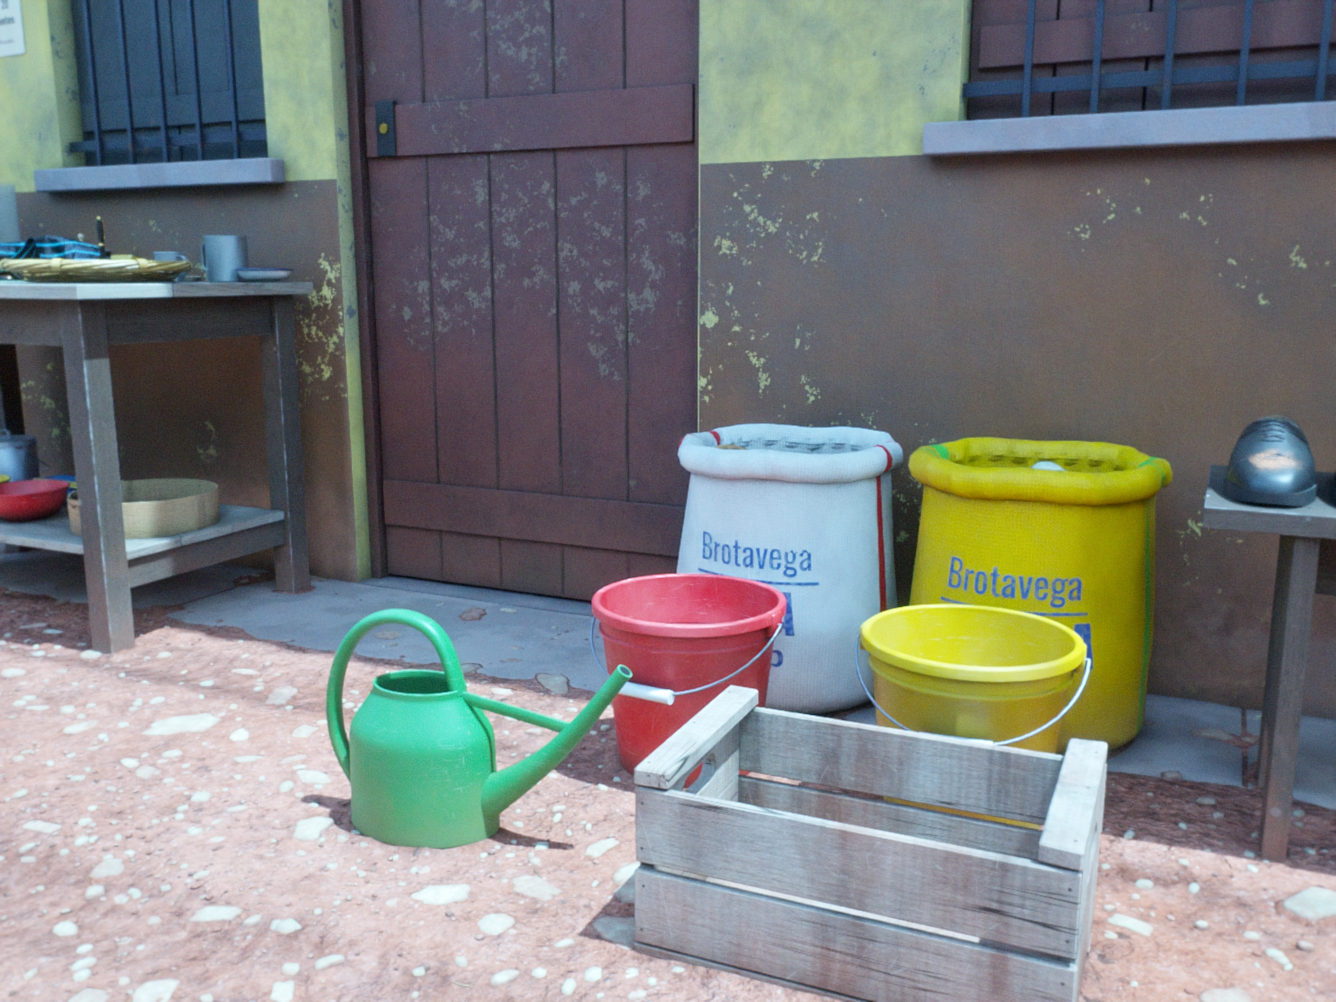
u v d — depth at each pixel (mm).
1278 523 1414
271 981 1250
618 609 1841
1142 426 2023
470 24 2523
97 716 1991
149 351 3001
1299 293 1887
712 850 1239
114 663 2275
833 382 2243
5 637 2439
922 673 1478
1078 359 2047
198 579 2872
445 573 2811
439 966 1279
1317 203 1854
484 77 2531
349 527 2819
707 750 1347
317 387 2785
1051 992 1113
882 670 1555
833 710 1985
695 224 2360
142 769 1775
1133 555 1764
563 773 1771
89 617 2559
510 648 2348
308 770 1775
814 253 2217
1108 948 1309
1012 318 2082
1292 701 1455
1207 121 1859
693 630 1622
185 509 2475
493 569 2748
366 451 2821
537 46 2465
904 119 2103
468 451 2720
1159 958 1291
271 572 2945
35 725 1956
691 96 2329
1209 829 1591
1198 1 1938
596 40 2406
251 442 2905
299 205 2713
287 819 1623
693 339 2429
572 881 1453
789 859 1203
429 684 1621
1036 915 1105
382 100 2653
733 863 1231
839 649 1944
